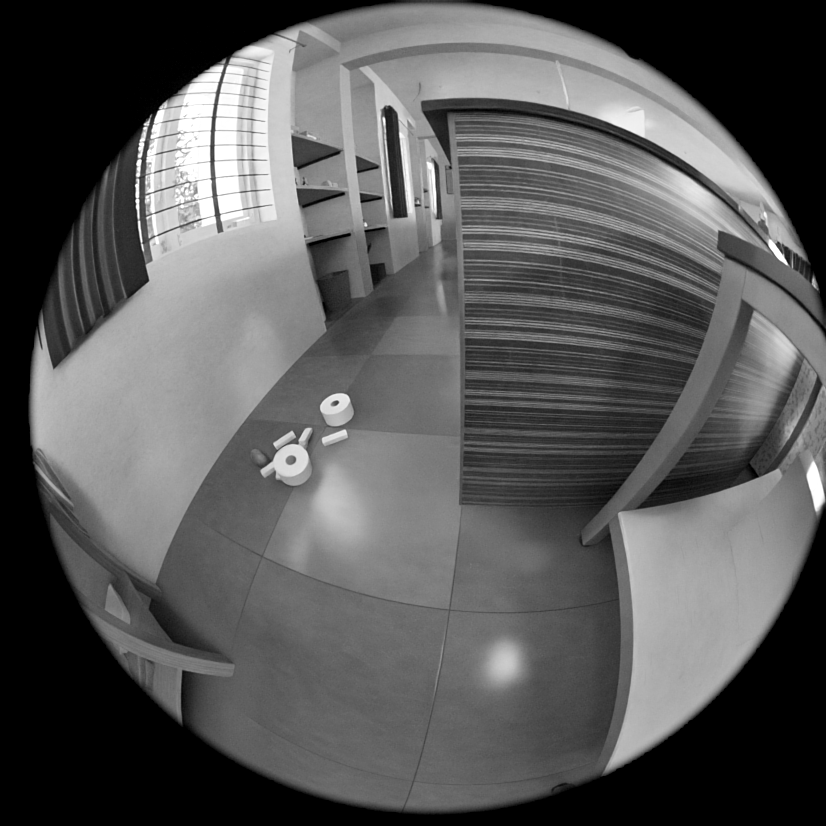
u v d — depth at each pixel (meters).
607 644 0.336
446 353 1.422
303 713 0.225
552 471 0.571
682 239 0.186
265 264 1.097
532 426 0.484
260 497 0.770
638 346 0.328
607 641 0.343
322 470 0.864
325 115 1.103
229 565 0.550
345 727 0.216
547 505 0.684
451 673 0.367
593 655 0.326
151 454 0.538
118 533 0.281
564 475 0.577
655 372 0.348
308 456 0.839
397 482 0.815
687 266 0.210
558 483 0.602
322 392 1.232
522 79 1.144
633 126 0.138
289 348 1.456
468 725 0.238
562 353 0.371
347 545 0.650
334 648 0.411
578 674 0.296
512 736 0.186
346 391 1.220
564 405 0.438
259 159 0.711
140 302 0.416
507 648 0.404
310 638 0.424
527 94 1.583
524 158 0.194
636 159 0.136
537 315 0.340
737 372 0.272
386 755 0.148
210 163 0.434
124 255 0.239
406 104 2.253
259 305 1.131
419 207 4.640
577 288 0.298
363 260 2.343
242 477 0.837
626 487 0.414
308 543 0.649
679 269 0.220
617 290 0.282
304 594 0.524
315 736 0.164
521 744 0.155
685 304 0.251
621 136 0.115
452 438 0.945
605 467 0.538
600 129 0.122
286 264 1.275
